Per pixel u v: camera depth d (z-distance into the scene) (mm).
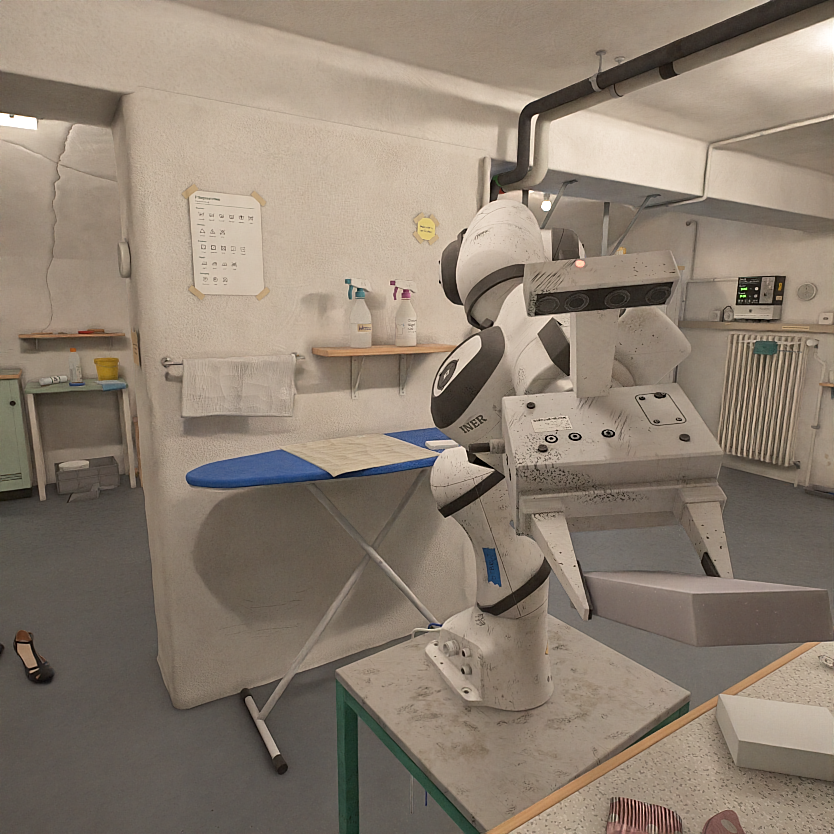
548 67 1984
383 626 2323
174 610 1876
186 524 1841
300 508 2042
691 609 223
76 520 3630
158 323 1700
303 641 2139
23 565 3000
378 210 2008
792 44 1797
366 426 2123
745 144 2898
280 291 1873
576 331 374
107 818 1526
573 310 360
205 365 1724
